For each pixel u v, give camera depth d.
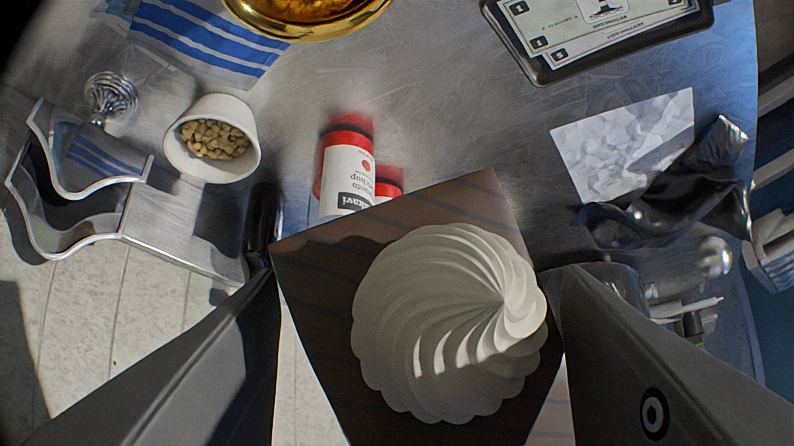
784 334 2.133
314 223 0.563
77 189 0.250
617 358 0.066
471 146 0.443
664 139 0.430
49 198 0.250
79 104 0.298
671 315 0.948
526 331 0.069
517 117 0.404
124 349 0.342
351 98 0.370
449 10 0.289
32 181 0.234
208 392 0.058
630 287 0.690
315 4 0.195
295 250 0.081
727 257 0.617
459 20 0.298
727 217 0.490
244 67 0.309
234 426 0.065
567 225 0.608
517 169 0.483
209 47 0.273
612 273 0.687
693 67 0.326
